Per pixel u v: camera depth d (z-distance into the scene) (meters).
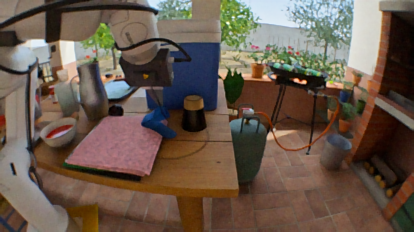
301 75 1.146
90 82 0.540
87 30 0.187
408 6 0.489
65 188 1.055
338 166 1.371
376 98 1.021
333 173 1.297
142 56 0.279
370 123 1.142
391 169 1.035
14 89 0.154
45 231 0.211
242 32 5.384
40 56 11.223
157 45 0.291
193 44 0.573
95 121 0.592
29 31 0.132
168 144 0.485
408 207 0.554
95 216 0.371
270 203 1.094
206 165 0.412
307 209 1.006
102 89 0.590
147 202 1.086
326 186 1.176
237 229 0.925
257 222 0.961
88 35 0.197
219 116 0.647
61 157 0.387
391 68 0.899
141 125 0.500
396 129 1.167
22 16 0.077
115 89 0.941
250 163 1.130
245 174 1.175
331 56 11.261
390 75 0.927
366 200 0.952
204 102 0.677
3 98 0.425
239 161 1.127
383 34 0.841
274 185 1.248
